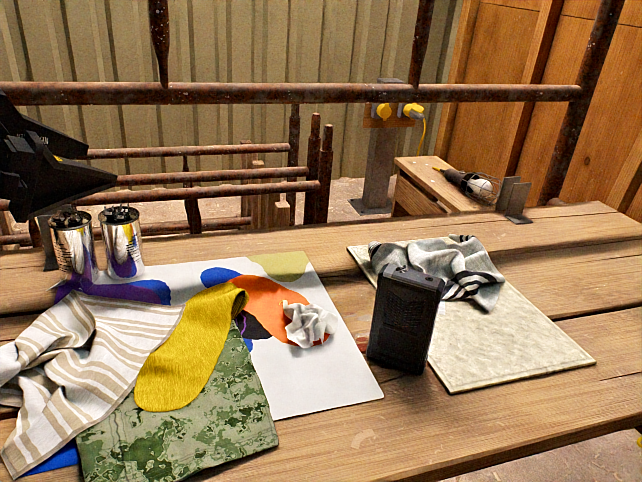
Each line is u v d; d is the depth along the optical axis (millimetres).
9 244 1719
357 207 2451
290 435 483
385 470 457
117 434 460
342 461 462
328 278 729
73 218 626
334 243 821
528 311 684
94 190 401
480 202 1472
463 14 2172
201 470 437
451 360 586
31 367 525
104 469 425
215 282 695
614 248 880
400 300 529
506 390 557
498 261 809
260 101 822
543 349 615
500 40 2035
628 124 1524
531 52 1811
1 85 701
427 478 468
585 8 1633
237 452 457
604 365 606
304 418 502
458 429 504
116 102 754
